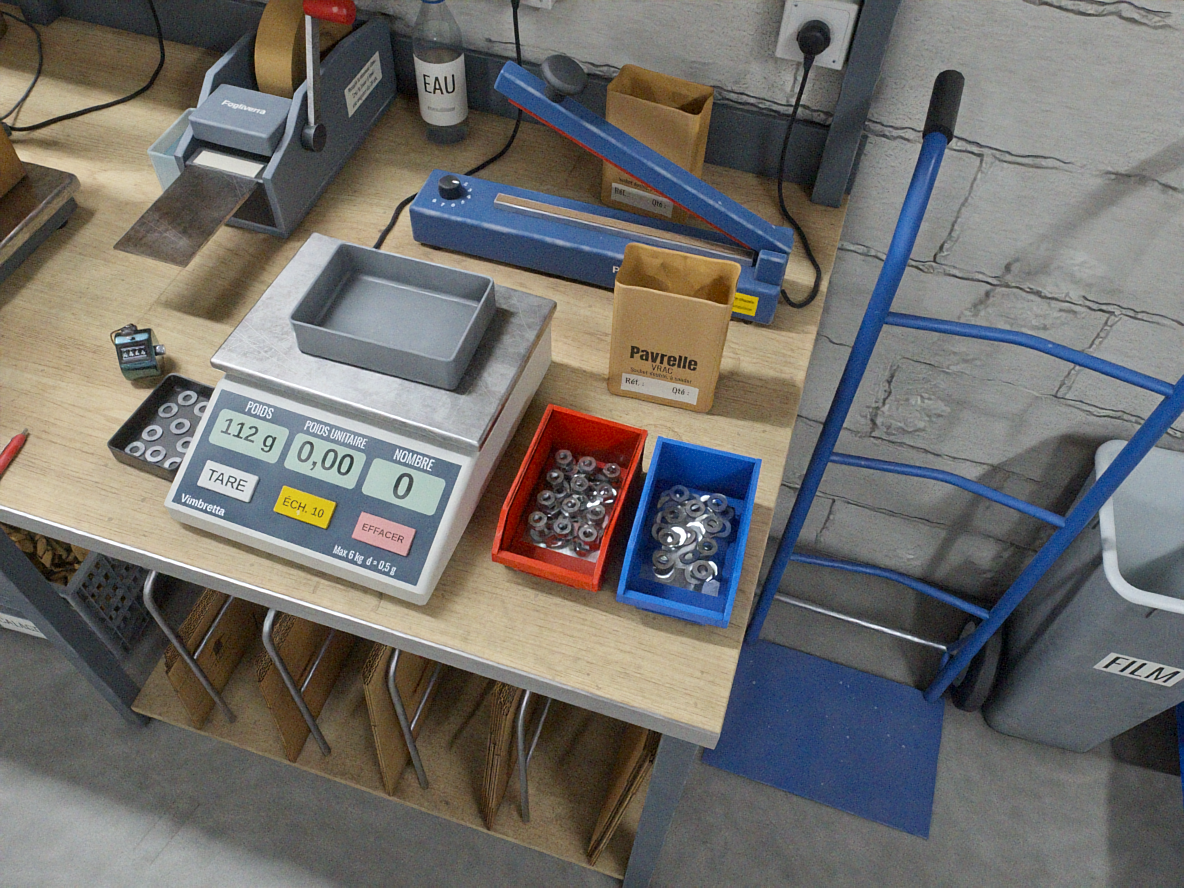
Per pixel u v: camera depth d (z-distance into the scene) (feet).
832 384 5.326
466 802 5.223
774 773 5.663
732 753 5.724
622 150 3.437
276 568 3.060
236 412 3.103
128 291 3.763
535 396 3.530
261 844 5.327
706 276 3.263
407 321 3.211
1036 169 3.997
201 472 3.061
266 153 3.744
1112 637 4.614
